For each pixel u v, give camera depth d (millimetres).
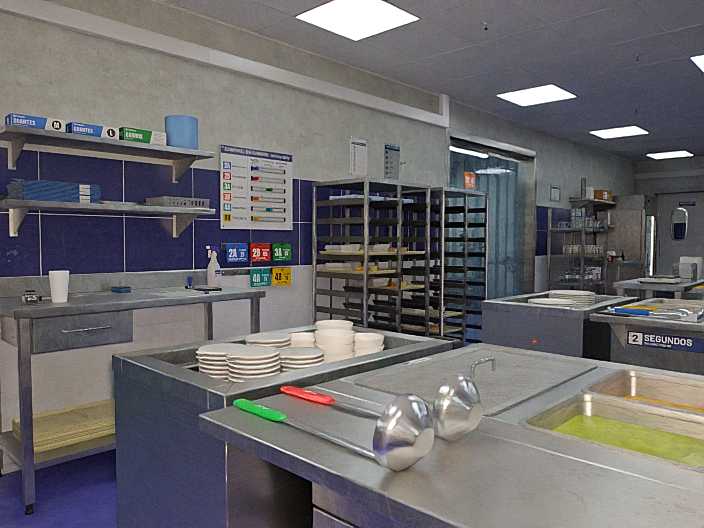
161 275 3336
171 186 3393
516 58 4329
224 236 3685
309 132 4202
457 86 5133
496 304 2638
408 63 4465
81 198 2738
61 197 2670
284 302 4085
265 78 3824
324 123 4312
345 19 3567
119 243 3171
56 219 2919
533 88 5153
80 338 2457
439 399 773
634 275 8236
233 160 3691
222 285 3688
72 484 2642
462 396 775
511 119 6504
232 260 3692
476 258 9918
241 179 3743
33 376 2865
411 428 667
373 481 672
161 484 1246
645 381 1214
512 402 987
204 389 1094
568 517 584
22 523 2272
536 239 7109
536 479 678
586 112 6133
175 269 3434
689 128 6948
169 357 1459
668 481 672
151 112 3281
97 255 3083
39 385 2887
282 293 4068
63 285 2542
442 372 1230
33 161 2827
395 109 4860
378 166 4798
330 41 3981
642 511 597
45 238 2883
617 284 3910
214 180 3613
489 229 9716
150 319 3326
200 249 3557
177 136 3162
